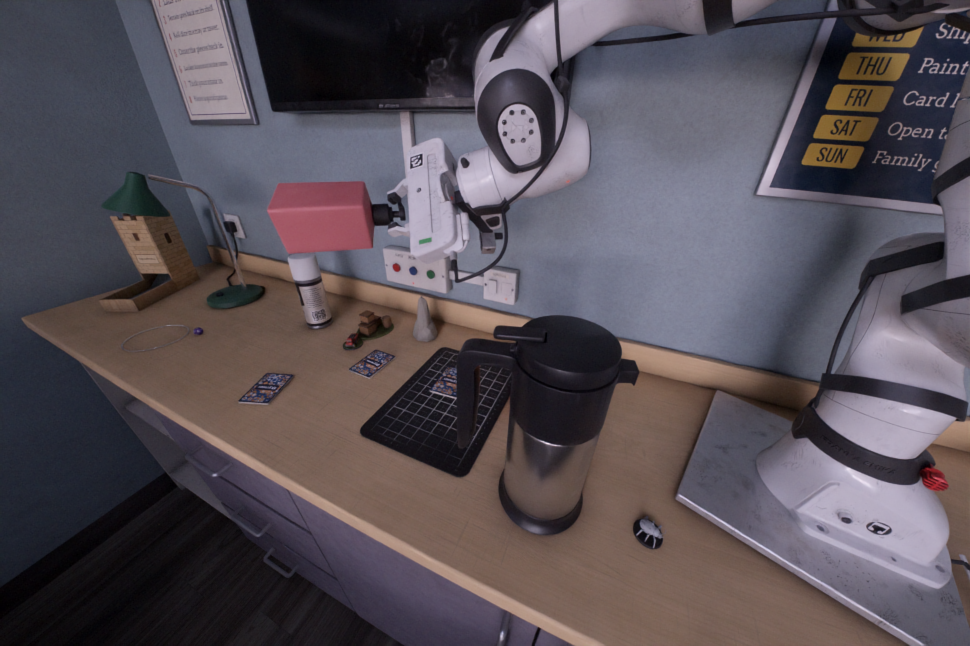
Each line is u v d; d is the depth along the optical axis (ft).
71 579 3.241
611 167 1.931
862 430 1.181
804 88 1.423
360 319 2.928
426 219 1.497
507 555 1.280
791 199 1.663
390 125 2.359
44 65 2.558
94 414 3.365
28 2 2.392
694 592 1.179
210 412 1.868
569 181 1.379
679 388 2.243
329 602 3.280
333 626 3.107
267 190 3.189
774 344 2.019
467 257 2.627
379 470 1.595
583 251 2.234
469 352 1.121
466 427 1.323
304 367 2.285
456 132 2.197
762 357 2.084
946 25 1.169
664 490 1.554
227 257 3.902
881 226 1.562
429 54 1.824
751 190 1.714
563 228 2.215
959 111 0.854
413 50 1.847
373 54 1.946
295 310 3.028
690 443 1.816
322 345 2.538
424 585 1.704
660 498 1.517
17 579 2.971
